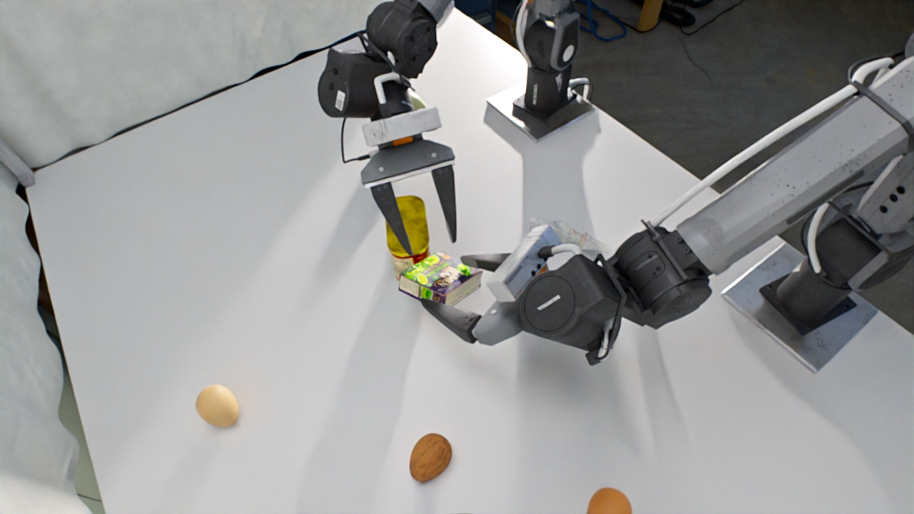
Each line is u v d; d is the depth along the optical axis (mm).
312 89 1005
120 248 788
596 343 460
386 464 582
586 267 410
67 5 780
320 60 1064
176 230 804
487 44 1071
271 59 1049
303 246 774
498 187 827
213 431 612
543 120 902
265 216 813
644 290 431
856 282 548
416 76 630
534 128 895
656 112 2036
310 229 793
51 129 889
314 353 668
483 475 570
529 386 629
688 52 2270
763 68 2181
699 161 1865
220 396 595
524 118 912
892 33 2306
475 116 934
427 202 815
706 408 602
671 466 566
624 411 605
